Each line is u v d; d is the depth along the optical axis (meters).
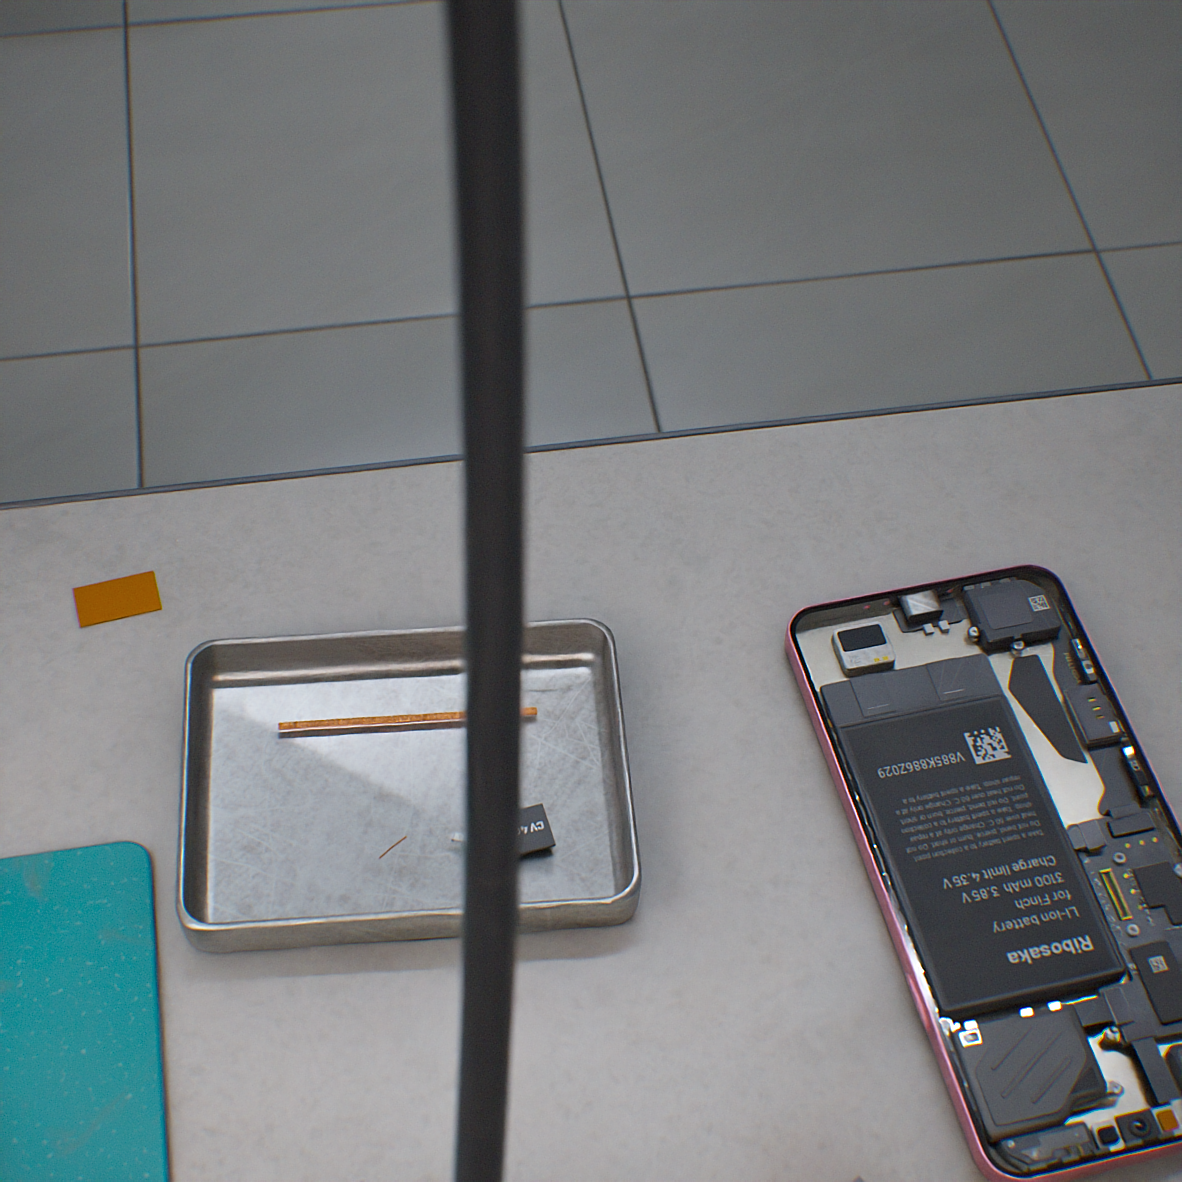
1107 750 0.455
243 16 1.813
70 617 0.474
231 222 1.657
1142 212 1.683
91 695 0.461
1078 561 0.489
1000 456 0.508
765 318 1.603
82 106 1.735
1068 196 1.692
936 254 1.649
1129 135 1.739
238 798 0.444
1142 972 0.419
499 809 0.194
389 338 1.583
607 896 0.431
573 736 0.455
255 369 1.561
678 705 0.463
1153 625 0.478
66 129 1.718
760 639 0.474
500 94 0.149
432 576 0.483
